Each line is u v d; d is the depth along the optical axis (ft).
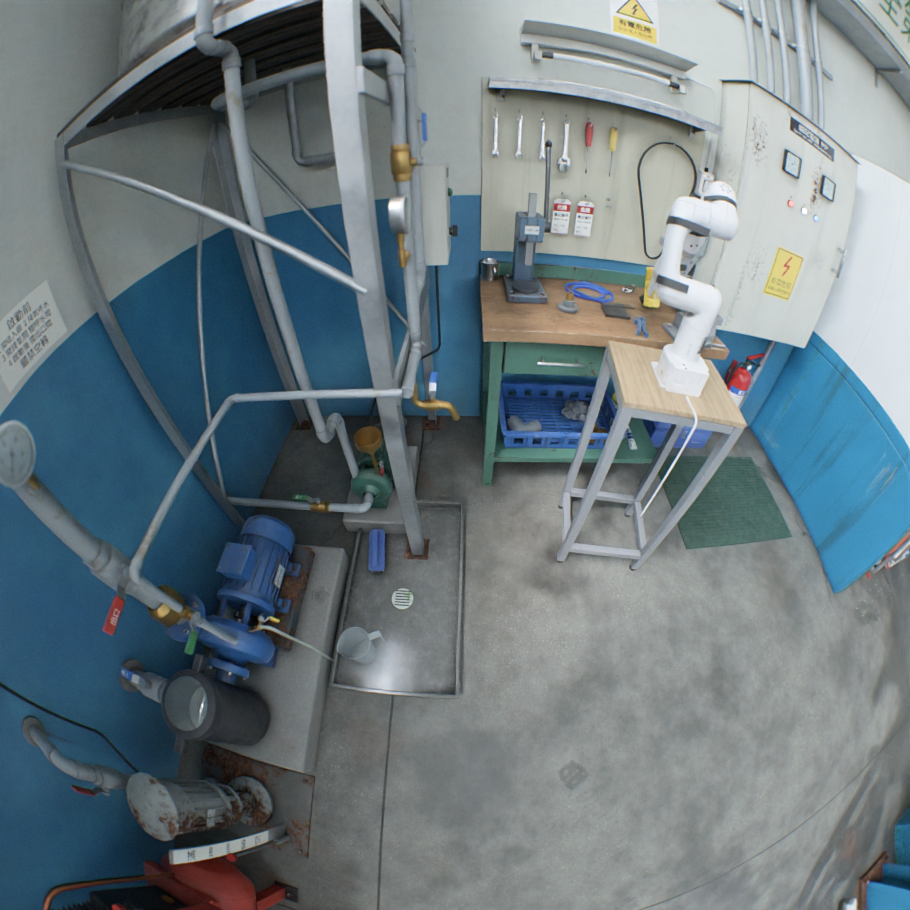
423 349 5.646
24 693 0.893
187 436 3.810
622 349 3.222
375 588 4.523
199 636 2.714
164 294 3.129
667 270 2.250
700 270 4.099
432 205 3.018
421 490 5.669
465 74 2.804
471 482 5.760
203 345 3.712
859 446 3.447
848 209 2.251
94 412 2.347
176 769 2.515
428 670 3.788
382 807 2.678
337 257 4.640
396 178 2.143
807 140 1.844
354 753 3.099
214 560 4.280
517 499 5.508
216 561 4.324
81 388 2.157
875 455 3.067
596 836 2.295
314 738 3.046
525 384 5.903
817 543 4.337
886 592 3.270
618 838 2.221
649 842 2.083
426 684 3.672
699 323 2.375
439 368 6.083
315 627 3.781
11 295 1.097
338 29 0.957
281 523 3.836
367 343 2.483
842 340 3.640
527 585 4.534
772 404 5.760
